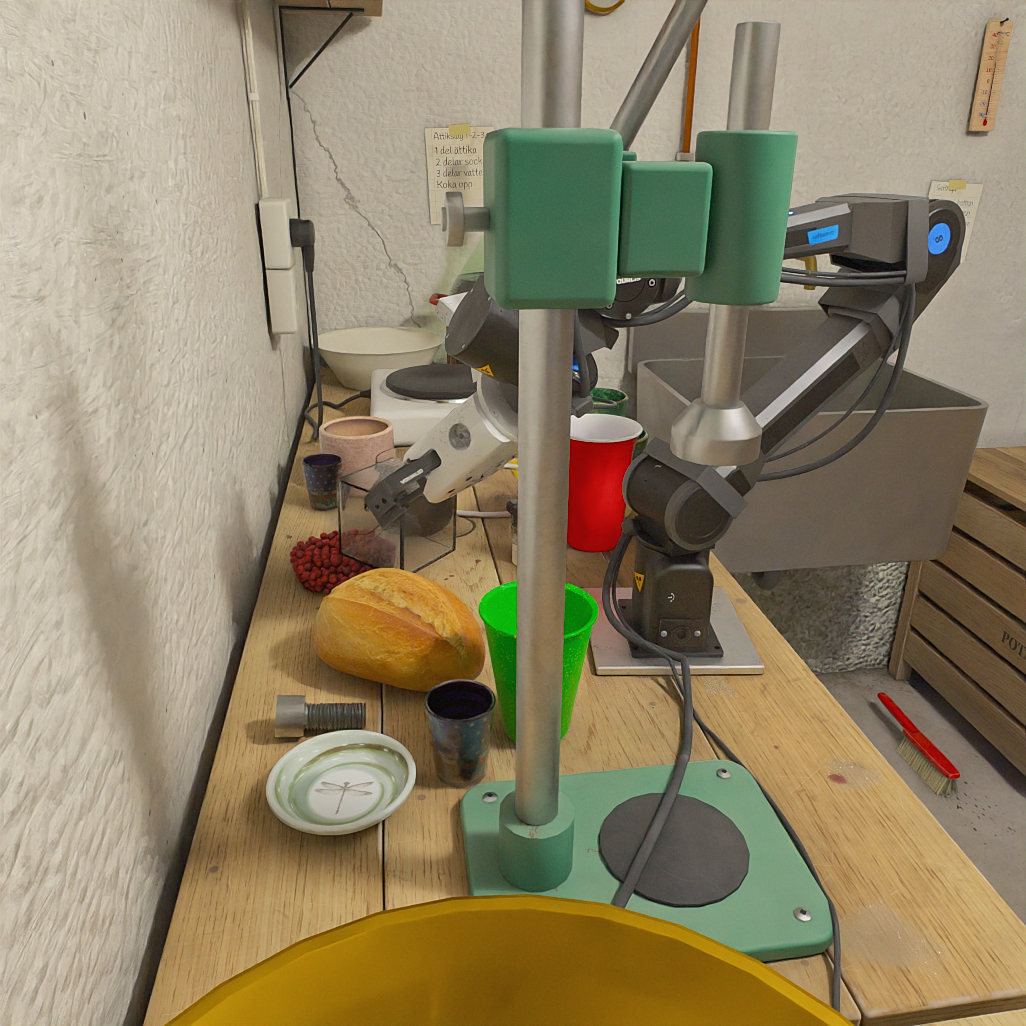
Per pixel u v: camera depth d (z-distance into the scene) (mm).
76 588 409
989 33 1644
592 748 614
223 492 773
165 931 524
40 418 376
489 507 1031
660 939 240
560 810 483
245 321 928
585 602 609
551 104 331
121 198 509
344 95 1538
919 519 1532
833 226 647
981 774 1861
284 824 543
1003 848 1662
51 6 414
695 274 358
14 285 359
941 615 1997
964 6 1641
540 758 454
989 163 1768
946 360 1926
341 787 562
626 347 1802
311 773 573
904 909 484
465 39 1532
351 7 1368
